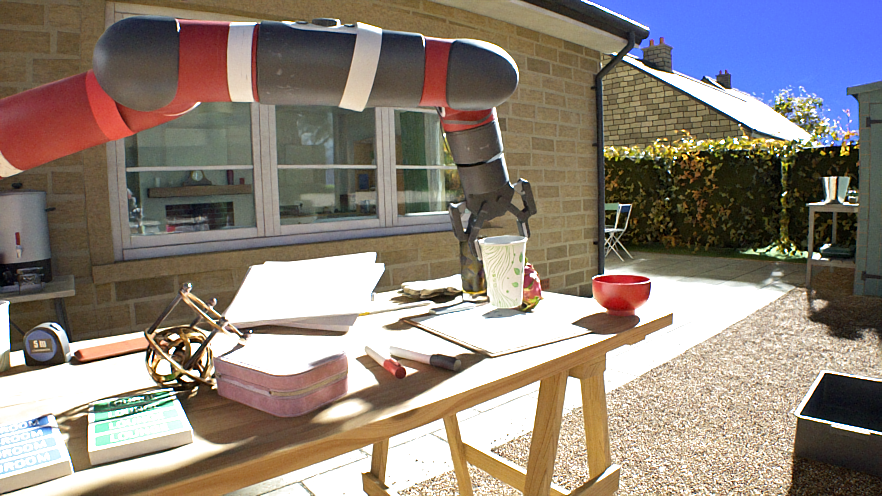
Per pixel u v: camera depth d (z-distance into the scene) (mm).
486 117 717
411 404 602
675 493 1592
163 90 488
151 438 470
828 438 1622
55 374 689
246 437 513
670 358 2961
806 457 1687
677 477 1684
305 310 977
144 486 407
